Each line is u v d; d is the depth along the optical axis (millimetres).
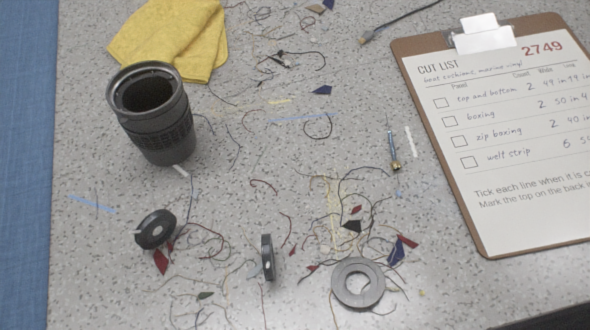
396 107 599
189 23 671
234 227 518
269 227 516
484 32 647
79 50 691
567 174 527
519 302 457
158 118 497
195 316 467
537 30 656
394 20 684
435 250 491
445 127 573
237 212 529
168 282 488
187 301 476
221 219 525
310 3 721
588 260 477
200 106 619
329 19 699
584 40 646
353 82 627
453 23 679
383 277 470
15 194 556
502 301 459
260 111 608
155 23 684
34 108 630
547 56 628
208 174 559
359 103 606
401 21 688
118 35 686
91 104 631
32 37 710
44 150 590
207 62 641
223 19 700
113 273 497
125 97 540
